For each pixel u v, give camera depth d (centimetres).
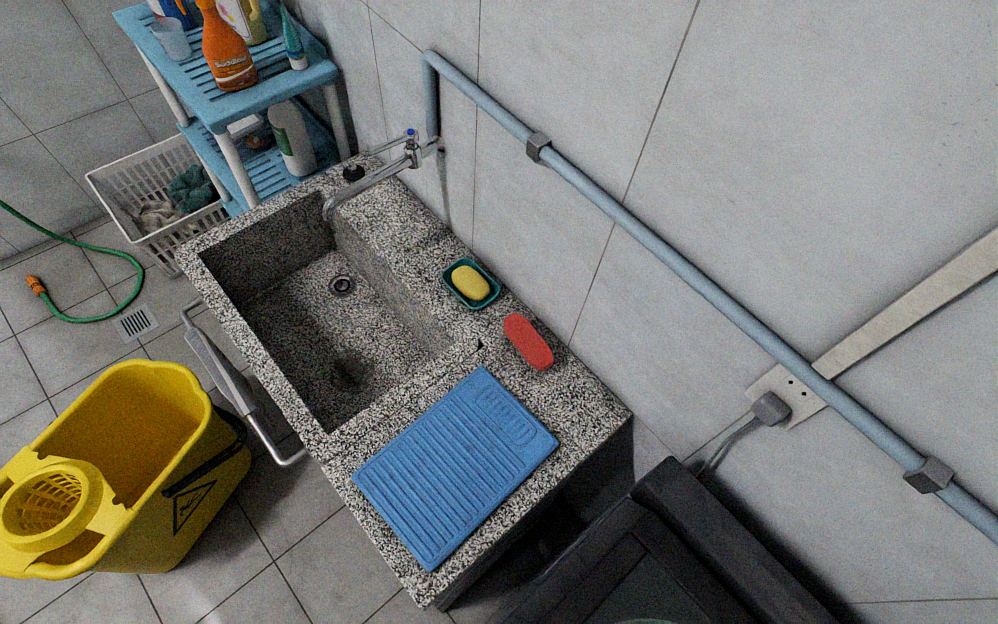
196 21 121.5
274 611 151.4
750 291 63.1
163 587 152.7
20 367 182.1
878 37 40.0
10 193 188.6
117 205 216.2
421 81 95.0
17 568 115.6
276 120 124.8
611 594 78.3
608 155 68.9
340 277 140.0
